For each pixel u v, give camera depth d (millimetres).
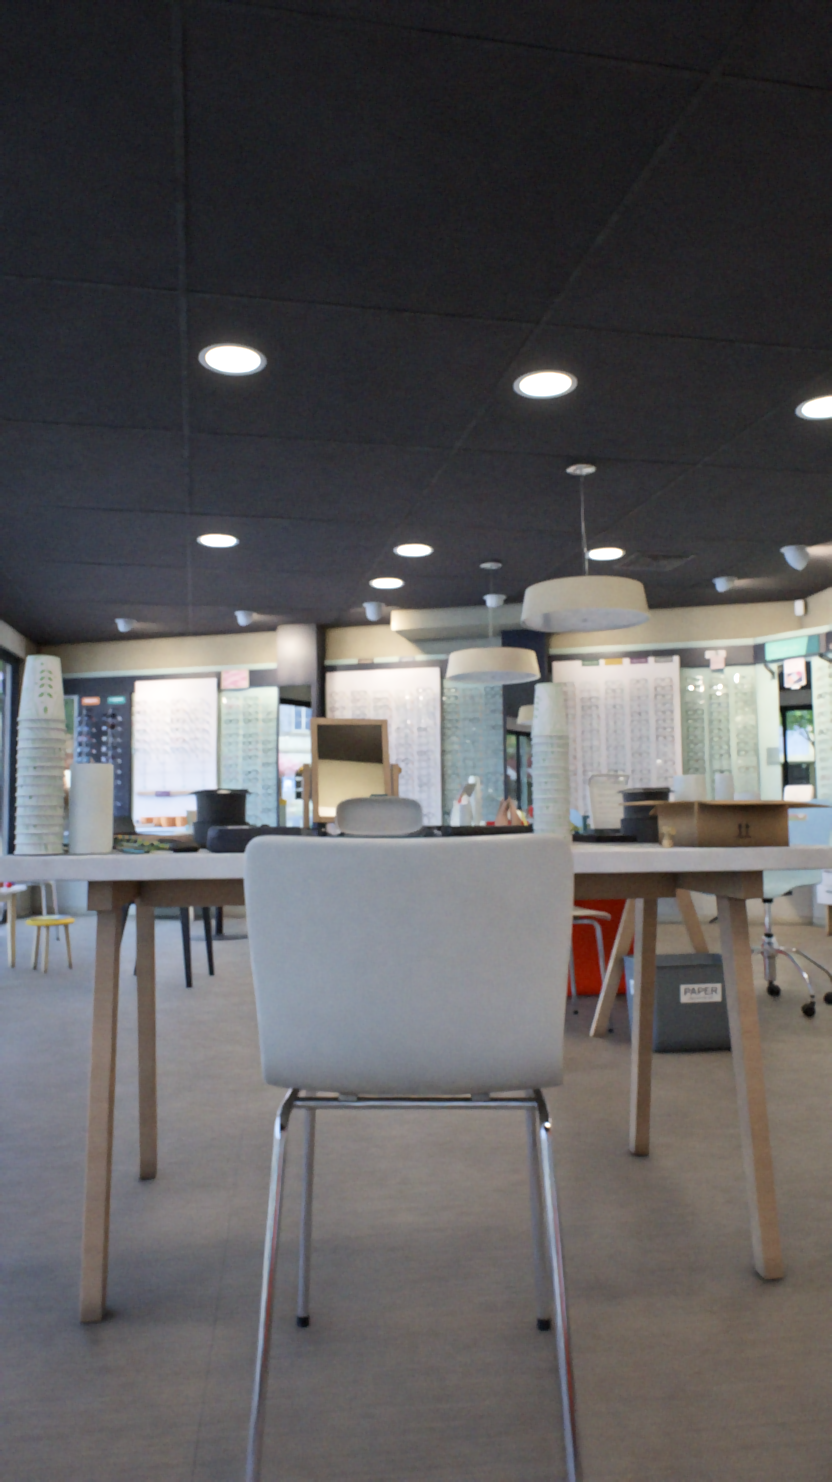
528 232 2978
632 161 2662
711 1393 1439
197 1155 2496
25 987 5133
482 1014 1273
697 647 8094
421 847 1242
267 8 2149
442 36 2230
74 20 2179
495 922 1262
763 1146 1843
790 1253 1900
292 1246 1953
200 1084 3180
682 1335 1601
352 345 3671
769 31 2227
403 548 6379
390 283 3252
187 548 6331
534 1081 1315
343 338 3618
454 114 2479
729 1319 1651
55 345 3650
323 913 1269
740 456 4828
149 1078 2312
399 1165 2410
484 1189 2247
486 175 2714
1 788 9090
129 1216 2111
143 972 2286
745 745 7850
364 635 8874
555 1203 1299
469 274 3203
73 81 2357
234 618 8507
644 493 5361
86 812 1738
